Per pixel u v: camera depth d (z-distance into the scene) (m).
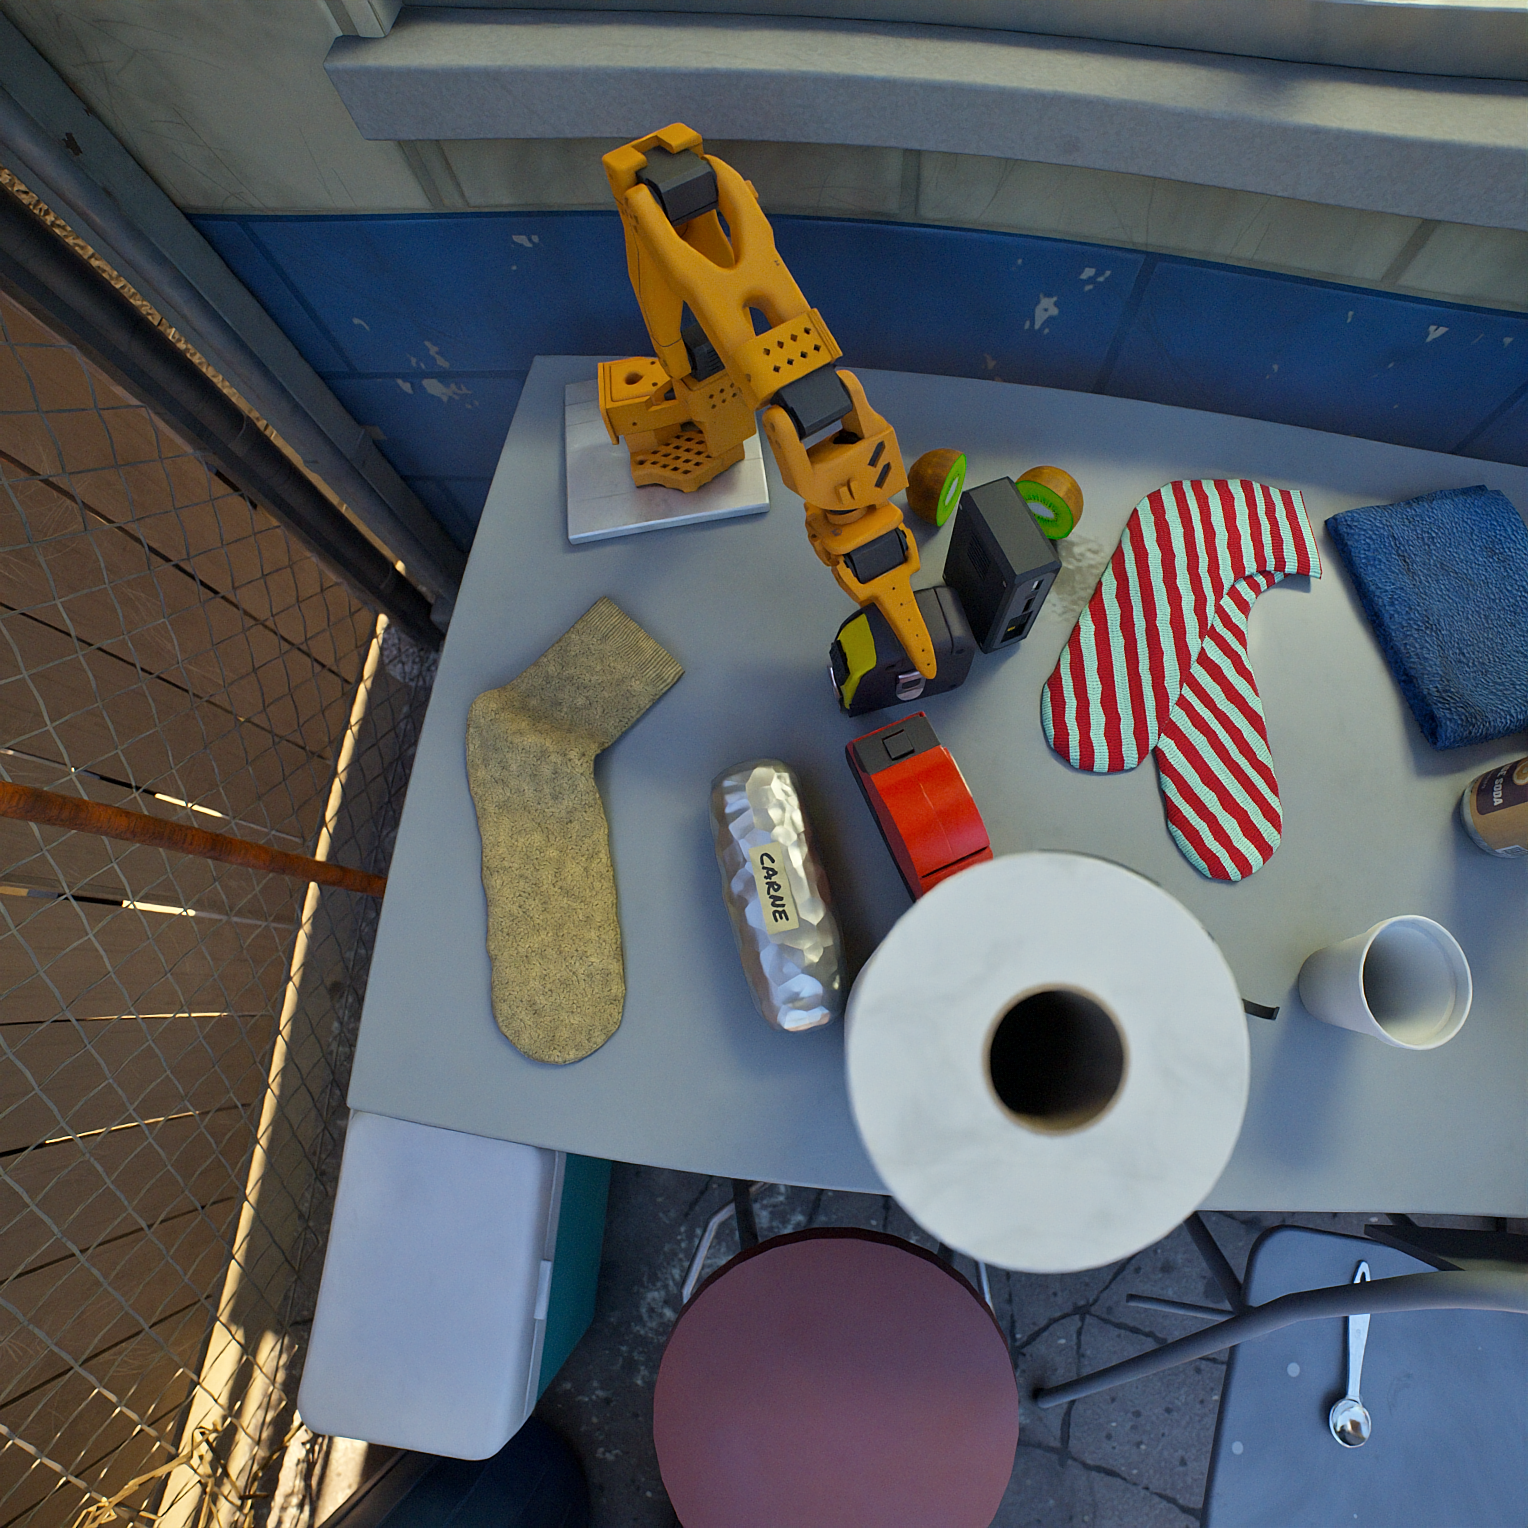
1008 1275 1.084
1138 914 0.235
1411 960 0.447
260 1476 0.960
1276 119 0.444
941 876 0.453
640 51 0.462
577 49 0.463
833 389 0.393
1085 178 0.530
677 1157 0.469
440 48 0.466
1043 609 0.573
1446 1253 0.485
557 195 0.583
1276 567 0.569
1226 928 0.507
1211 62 0.460
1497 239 0.519
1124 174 0.522
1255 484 0.590
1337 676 0.558
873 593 0.447
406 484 1.017
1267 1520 0.625
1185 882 0.516
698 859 0.522
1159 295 0.623
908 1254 0.669
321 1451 1.006
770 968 0.456
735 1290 0.656
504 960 0.491
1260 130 0.450
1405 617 0.549
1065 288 0.631
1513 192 0.462
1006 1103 0.277
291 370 0.752
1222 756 0.532
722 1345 0.637
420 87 0.474
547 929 0.498
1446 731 0.516
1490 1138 0.463
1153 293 0.622
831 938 0.465
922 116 0.474
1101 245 0.586
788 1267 0.662
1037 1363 1.046
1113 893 0.237
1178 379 0.713
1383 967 0.471
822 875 0.479
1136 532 0.578
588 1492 0.994
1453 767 0.538
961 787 0.453
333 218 0.610
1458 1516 0.625
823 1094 0.480
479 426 0.889
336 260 0.651
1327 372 0.668
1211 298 0.616
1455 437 0.714
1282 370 0.677
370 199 0.589
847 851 0.523
